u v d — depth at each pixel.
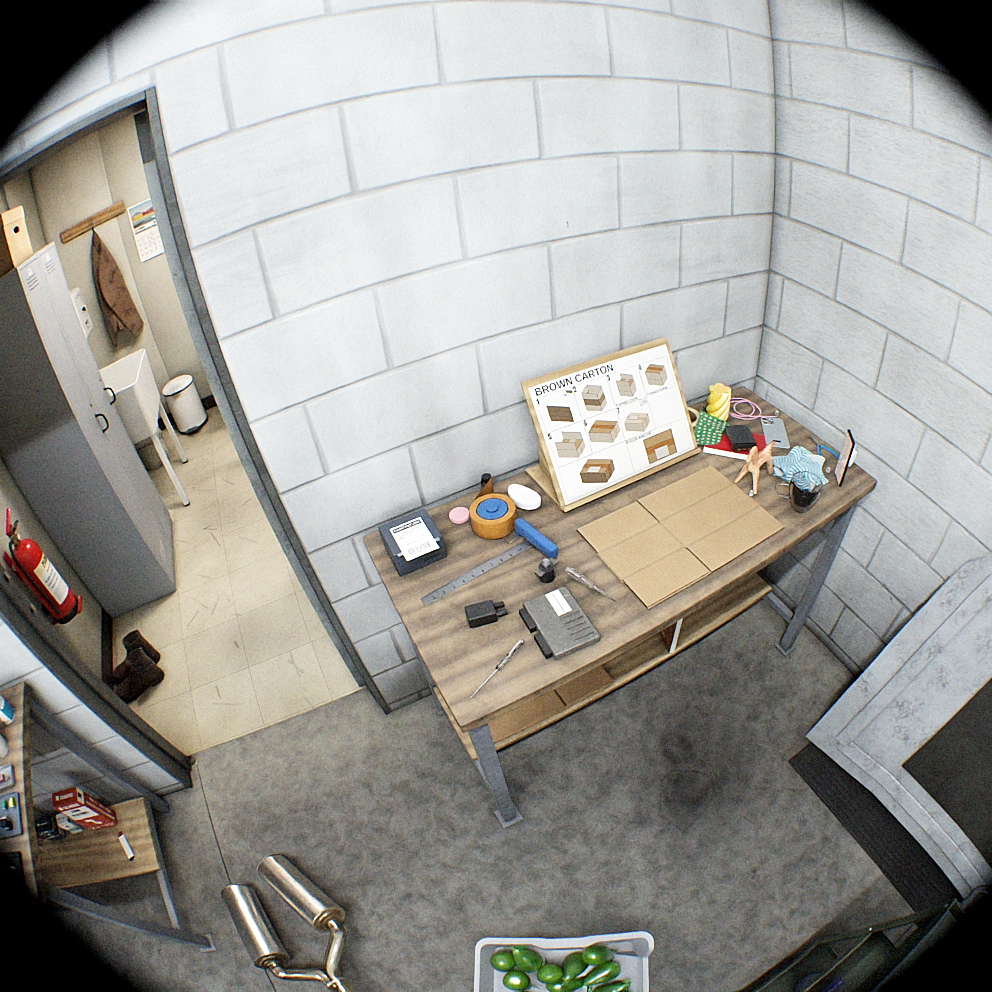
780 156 1.282
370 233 0.996
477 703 1.042
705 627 1.908
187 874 1.424
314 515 1.326
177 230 0.798
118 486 2.106
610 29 0.886
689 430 1.513
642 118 1.071
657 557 1.264
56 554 1.965
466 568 1.302
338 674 2.107
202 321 0.930
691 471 1.482
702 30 0.946
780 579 2.115
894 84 0.791
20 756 0.888
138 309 3.108
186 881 1.401
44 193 2.184
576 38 0.878
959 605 1.154
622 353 1.411
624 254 1.296
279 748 1.860
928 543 1.358
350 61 0.746
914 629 1.301
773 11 0.935
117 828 1.366
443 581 1.279
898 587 1.523
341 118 0.821
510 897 1.421
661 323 1.487
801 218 1.342
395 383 1.229
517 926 1.340
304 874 1.480
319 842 1.577
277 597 2.425
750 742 1.728
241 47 0.629
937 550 1.330
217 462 3.282
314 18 0.653
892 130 0.893
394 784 1.750
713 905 1.306
